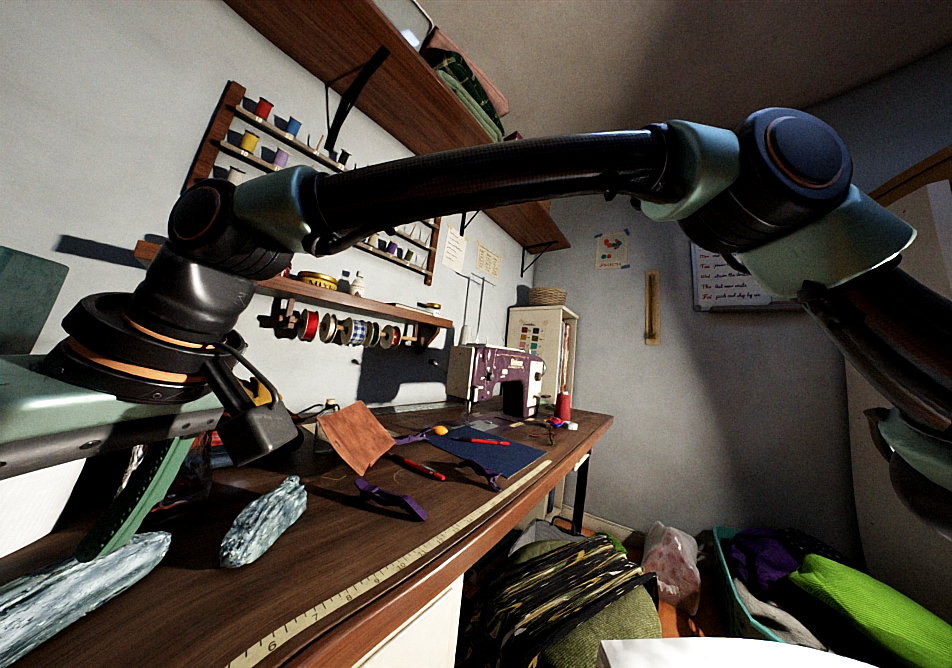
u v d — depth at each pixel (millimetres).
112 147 350
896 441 120
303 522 232
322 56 554
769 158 90
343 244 111
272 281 472
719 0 700
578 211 1660
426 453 472
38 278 249
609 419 956
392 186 107
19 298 238
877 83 848
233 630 123
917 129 779
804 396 858
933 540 555
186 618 126
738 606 555
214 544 177
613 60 951
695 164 100
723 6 711
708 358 1108
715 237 130
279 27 484
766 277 127
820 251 97
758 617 579
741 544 790
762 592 665
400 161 108
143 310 92
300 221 103
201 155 431
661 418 1188
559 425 736
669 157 107
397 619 165
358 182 106
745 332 1030
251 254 116
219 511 216
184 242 96
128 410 94
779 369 929
